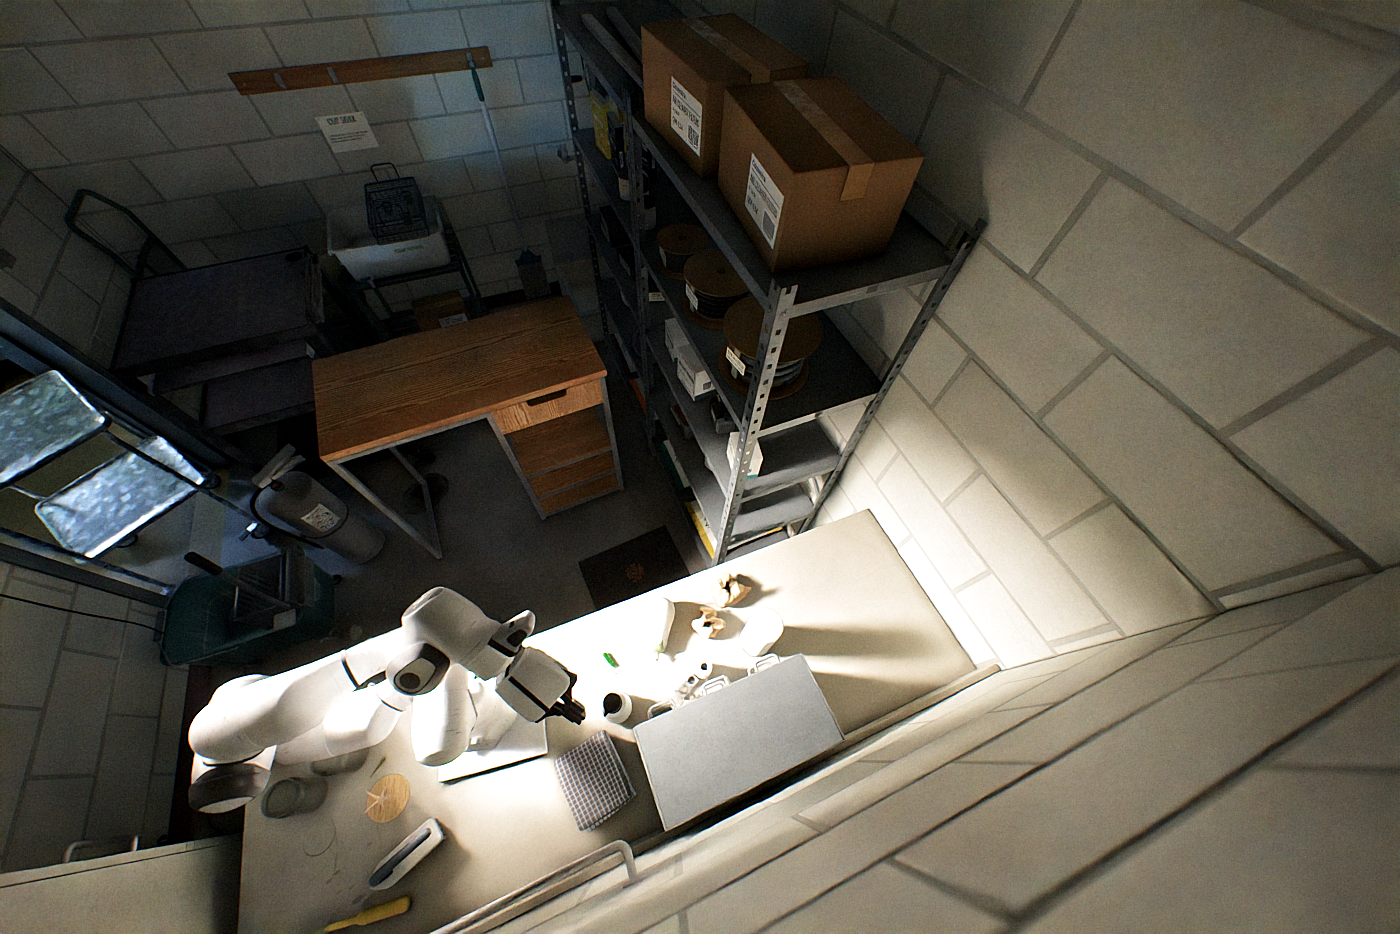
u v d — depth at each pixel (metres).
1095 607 1.003
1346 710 0.337
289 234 2.663
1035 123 0.827
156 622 1.907
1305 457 0.648
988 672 1.316
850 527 1.649
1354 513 0.622
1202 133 0.643
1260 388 0.668
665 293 1.579
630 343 2.566
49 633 1.619
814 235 0.928
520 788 1.227
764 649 1.335
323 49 2.146
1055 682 0.860
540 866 1.146
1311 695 0.377
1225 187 0.639
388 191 2.676
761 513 2.046
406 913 1.095
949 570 1.397
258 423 2.121
